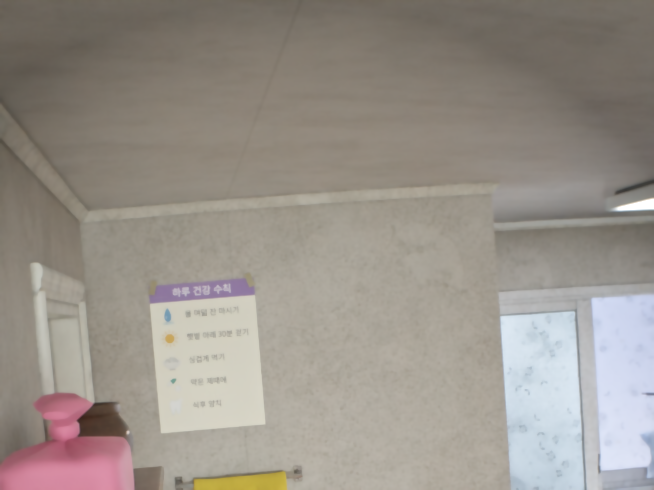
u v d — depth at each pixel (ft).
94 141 7.352
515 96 6.834
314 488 12.026
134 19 4.459
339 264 11.773
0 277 5.996
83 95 5.856
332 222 11.717
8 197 6.493
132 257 11.606
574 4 4.656
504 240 18.175
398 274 11.831
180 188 10.390
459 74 6.072
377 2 4.491
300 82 6.023
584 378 18.638
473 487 12.154
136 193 10.464
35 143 7.165
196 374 11.793
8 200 6.485
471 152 9.353
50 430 5.019
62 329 10.311
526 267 18.253
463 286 11.896
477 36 5.189
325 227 11.718
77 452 4.799
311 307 11.804
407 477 12.087
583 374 18.629
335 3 4.467
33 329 7.227
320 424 11.952
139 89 5.848
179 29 4.688
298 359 11.856
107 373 11.725
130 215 11.525
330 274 11.778
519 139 8.729
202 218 11.613
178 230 11.609
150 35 4.743
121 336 11.692
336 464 12.014
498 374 12.033
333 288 11.798
